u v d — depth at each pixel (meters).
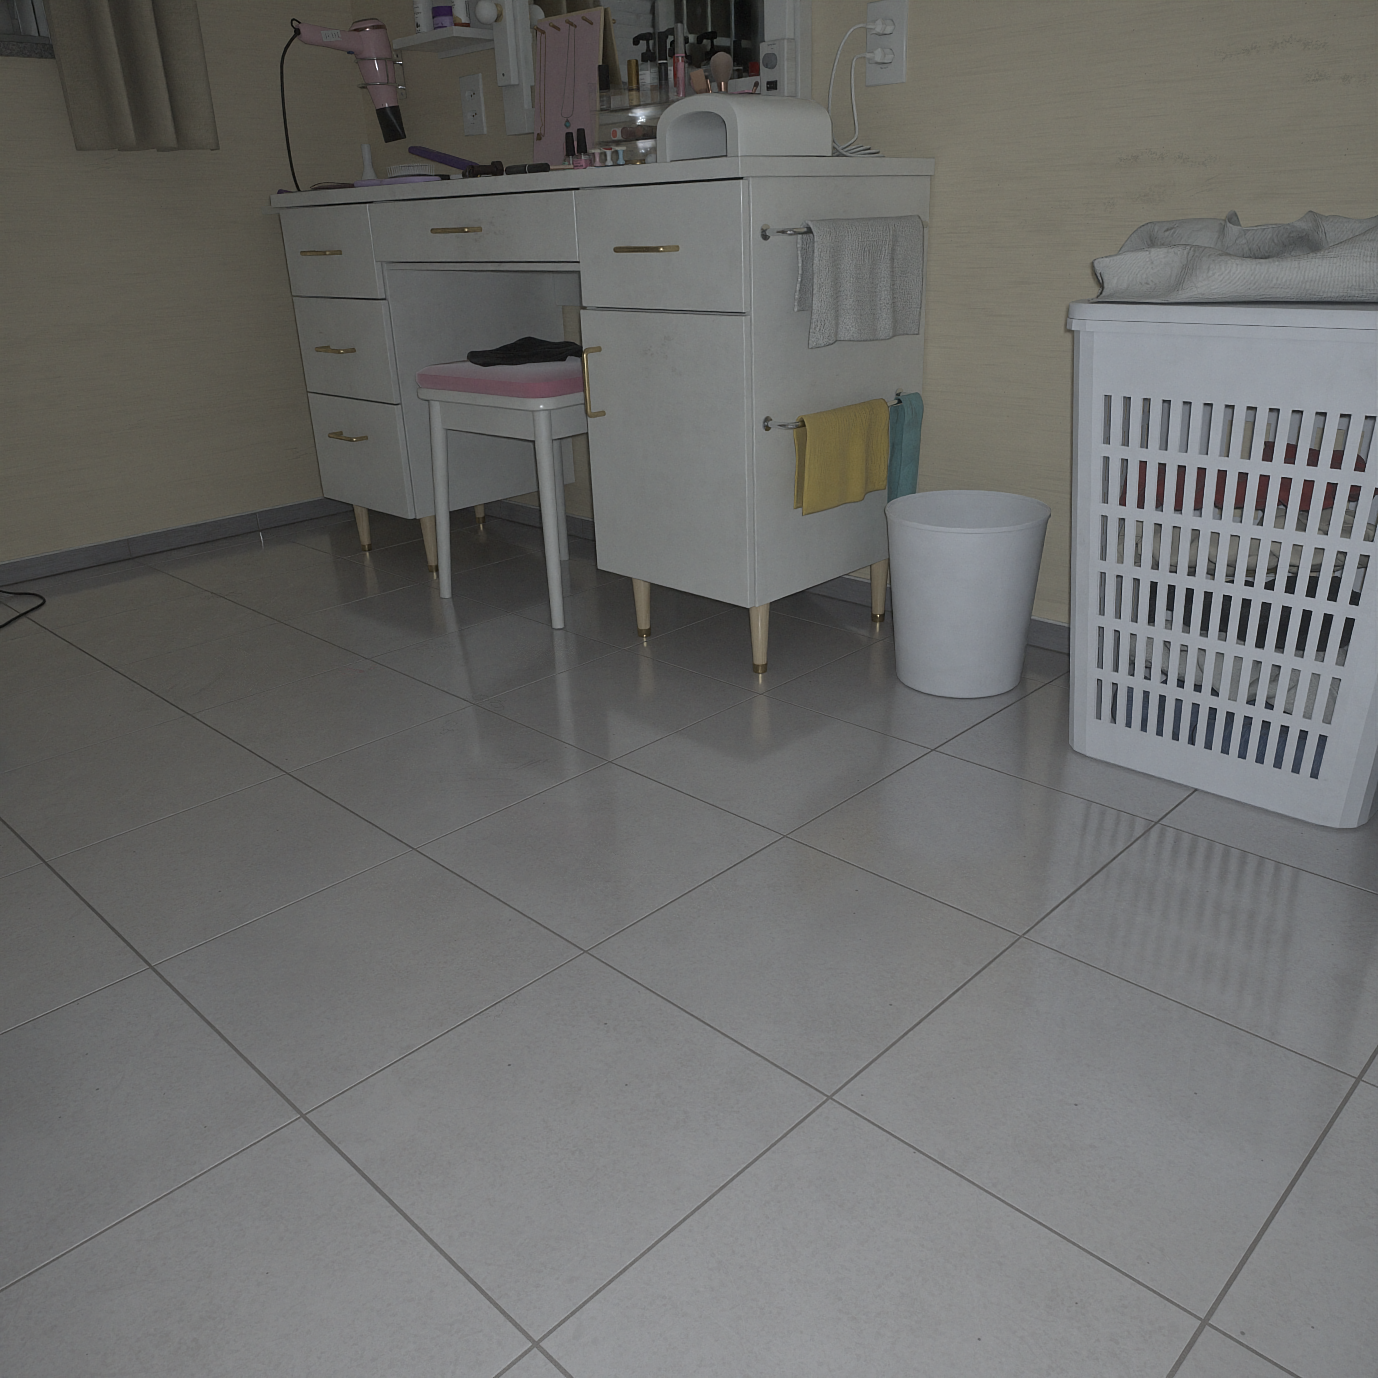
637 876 1.313
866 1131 0.937
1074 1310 0.780
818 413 1.697
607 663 1.944
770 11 1.890
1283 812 1.384
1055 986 1.102
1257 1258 0.813
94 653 2.084
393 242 2.139
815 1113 0.958
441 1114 0.973
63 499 2.560
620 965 1.158
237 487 2.834
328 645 2.078
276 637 2.130
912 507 1.832
